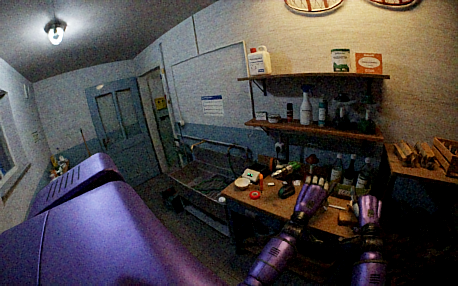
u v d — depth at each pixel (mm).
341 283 894
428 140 524
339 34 726
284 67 1062
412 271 430
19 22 356
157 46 1958
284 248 545
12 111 710
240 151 1652
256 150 1512
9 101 665
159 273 64
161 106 3184
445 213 435
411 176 440
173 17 1344
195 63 1617
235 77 1370
